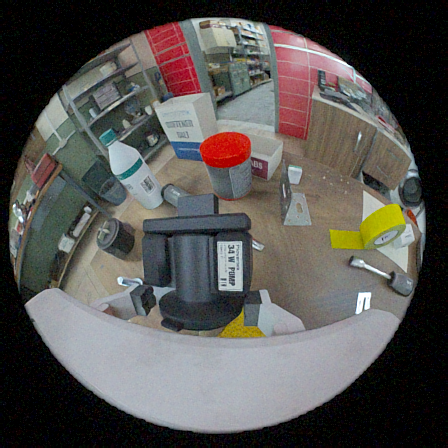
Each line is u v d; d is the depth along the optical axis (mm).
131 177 220
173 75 1441
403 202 597
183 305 84
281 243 216
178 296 91
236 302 93
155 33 607
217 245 80
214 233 94
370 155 614
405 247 134
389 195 653
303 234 215
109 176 1524
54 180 751
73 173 1244
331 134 742
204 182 306
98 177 1394
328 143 816
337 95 559
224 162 192
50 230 1140
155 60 1188
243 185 241
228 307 85
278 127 1582
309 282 180
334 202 227
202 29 1023
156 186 273
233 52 2121
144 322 194
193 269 86
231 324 149
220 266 78
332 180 250
